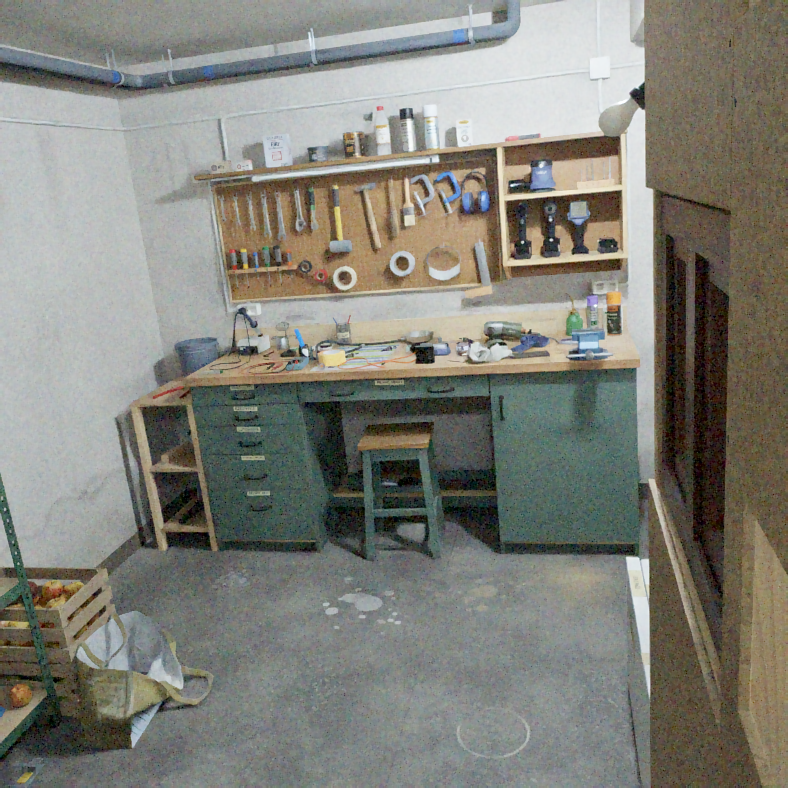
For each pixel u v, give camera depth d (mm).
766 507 587
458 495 3730
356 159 3473
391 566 3444
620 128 1504
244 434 3528
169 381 4234
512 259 3532
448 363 3258
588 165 3462
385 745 2350
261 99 3693
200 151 3828
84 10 2670
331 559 3566
